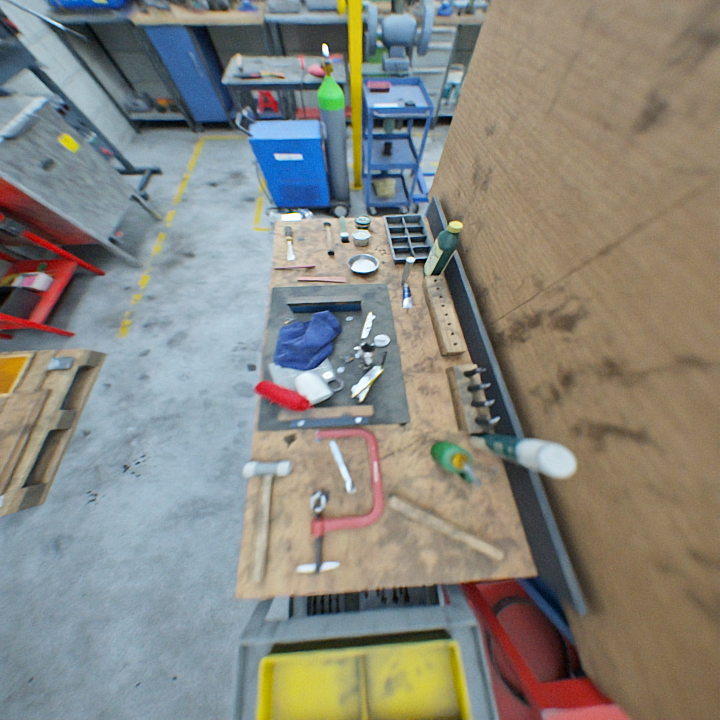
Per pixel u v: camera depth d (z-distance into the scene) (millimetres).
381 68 1756
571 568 419
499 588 749
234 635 1014
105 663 975
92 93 2372
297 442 594
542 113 428
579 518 420
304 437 599
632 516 335
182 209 2238
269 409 618
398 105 1500
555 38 392
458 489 553
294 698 432
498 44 527
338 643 451
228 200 2305
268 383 596
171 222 2157
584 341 385
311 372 661
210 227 2133
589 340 376
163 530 1169
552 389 456
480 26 2481
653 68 275
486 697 431
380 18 2069
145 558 1122
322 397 628
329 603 721
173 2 2198
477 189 654
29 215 1377
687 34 247
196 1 2095
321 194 1979
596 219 351
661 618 311
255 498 541
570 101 376
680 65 254
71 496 1227
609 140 326
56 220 1420
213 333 1658
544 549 462
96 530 1166
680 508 283
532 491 482
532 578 595
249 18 2032
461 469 493
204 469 1288
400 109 1413
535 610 727
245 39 2483
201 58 2262
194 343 1622
